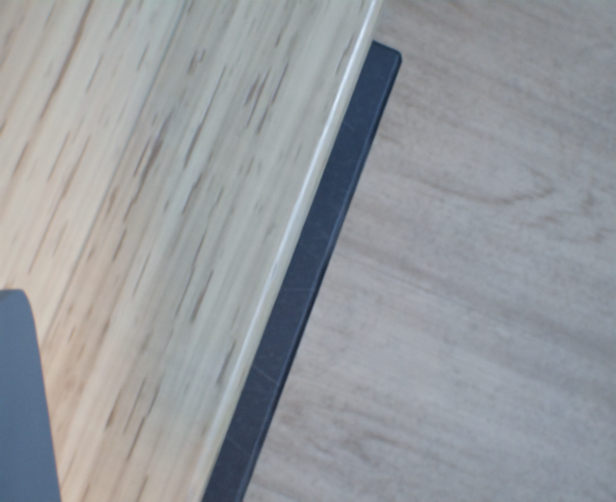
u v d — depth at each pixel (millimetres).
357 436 1208
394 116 1281
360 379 1220
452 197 1274
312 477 1193
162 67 272
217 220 267
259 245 268
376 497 1200
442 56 1304
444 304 1250
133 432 255
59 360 256
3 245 259
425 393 1228
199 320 262
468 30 1315
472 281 1260
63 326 257
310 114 276
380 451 1209
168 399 258
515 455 1231
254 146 272
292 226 270
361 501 1196
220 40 276
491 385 1241
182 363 260
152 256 263
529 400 1245
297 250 384
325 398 1211
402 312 1241
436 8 1314
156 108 270
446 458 1219
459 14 1317
